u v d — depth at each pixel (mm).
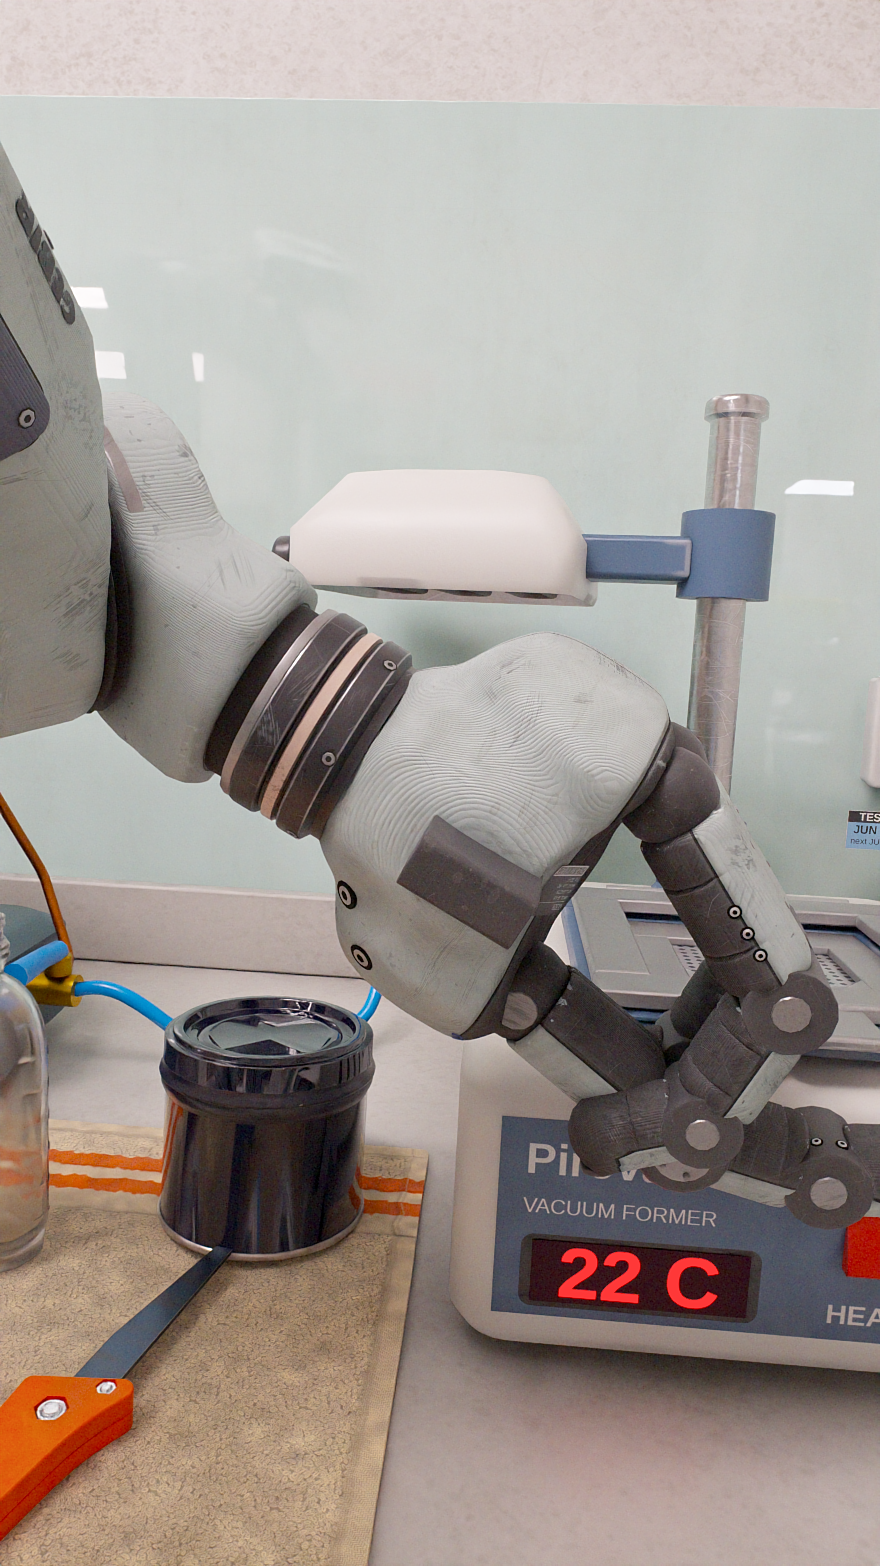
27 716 257
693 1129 264
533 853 244
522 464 697
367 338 694
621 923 446
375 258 687
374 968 274
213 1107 383
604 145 668
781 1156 279
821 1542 284
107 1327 352
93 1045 599
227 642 247
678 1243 335
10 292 181
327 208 685
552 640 256
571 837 245
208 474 713
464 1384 339
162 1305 353
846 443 682
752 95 664
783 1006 251
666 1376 347
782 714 707
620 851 727
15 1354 337
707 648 555
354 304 691
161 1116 516
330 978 736
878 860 716
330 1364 340
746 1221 332
